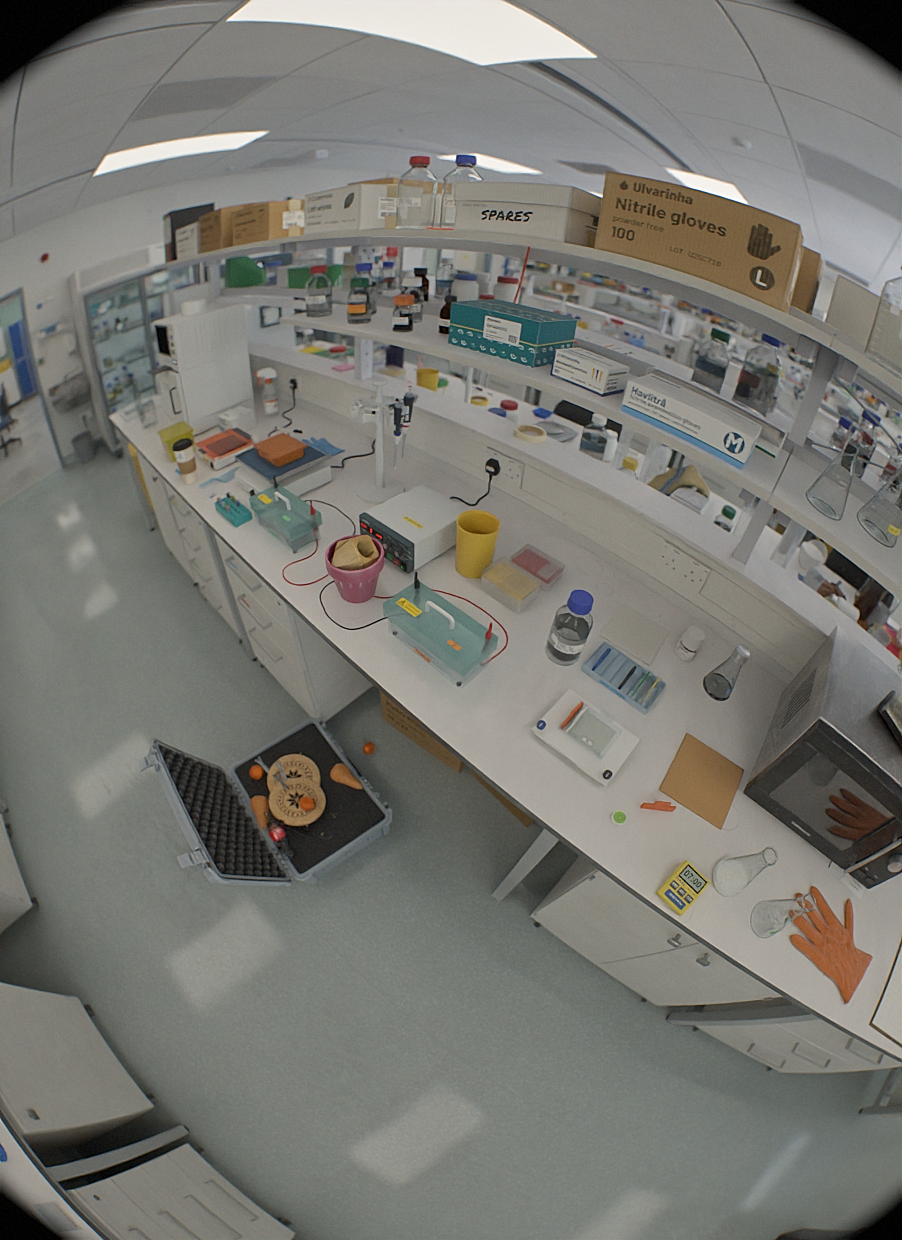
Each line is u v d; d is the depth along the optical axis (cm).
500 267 624.4
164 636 215.4
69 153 64.8
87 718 177.9
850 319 57.5
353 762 183.1
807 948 61.3
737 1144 71.4
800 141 62.9
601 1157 79.6
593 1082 103.1
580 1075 105.5
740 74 36.5
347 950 134.1
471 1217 61.6
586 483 121.0
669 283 77.9
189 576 245.5
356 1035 113.3
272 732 187.9
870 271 193.7
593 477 123.0
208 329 148.3
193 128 108.6
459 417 142.4
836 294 56.3
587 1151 82.3
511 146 226.4
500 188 62.5
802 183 106.9
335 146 226.5
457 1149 84.8
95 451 360.5
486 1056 111.4
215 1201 41.2
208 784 137.3
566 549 136.5
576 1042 114.7
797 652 102.3
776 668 109.4
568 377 83.7
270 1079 96.2
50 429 307.1
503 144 222.4
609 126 136.5
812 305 70.7
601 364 78.4
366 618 112.6
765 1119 76.8
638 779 89.5
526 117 147.9
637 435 349.3
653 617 120.9
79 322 241.1
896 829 57.4
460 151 260.1
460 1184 73.5
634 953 101.4
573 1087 102.3
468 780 182.3
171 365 154.5
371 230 81.9
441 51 67.4
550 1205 64.8
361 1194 66.7
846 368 44.6
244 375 176.9
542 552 134.5
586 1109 95.5
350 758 184.1
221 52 38.9
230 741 182.6
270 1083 95.1
